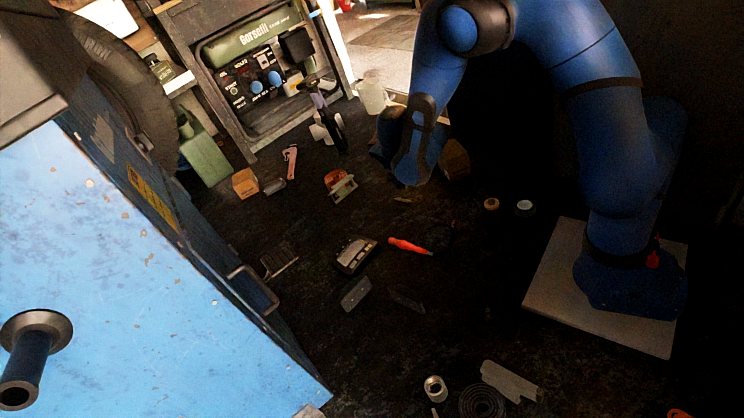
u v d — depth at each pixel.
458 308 0.817
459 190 1.100
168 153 0.880
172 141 0.878
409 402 0.699
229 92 1.566
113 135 0.498
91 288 0.365
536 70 0.807
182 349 0.467
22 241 0.310
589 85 0.452
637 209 0.457
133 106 0.794
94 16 1.424
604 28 0.429
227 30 1.421
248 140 1.677
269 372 0.587
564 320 0.699
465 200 1.061
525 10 0.461
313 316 0.933
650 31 0.565
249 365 0.553
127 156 0.495
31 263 0.321
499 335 0.739
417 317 0.835
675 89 0.587
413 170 0.809
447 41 0.517
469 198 1.061
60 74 0.307
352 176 1.249
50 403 0.384
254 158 1.675
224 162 1.624
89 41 0.689
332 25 2.188
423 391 0.706
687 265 0.699
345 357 0.818
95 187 0.331
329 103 1.885
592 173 0.477
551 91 0.817
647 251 0.603
